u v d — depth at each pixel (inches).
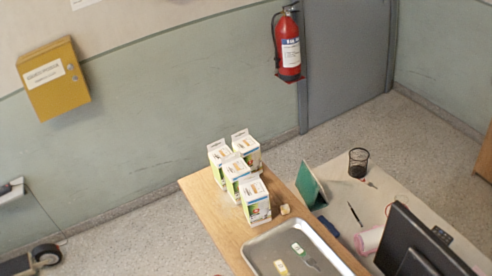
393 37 110.43
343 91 111.14
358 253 41.67
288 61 86.30
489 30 76.66
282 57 86.27
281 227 35.77
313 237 34.26
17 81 60.27
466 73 90.87
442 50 96.68
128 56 71.48
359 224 45.87
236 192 38.57
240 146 41.13
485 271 34.57
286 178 95.91
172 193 96.23
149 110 80.62
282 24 81.70
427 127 104.59
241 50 85.20
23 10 54.31
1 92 59.11
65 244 83.06
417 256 27.22
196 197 41.49
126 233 85.57
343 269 30.48
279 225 35.70
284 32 81.72
